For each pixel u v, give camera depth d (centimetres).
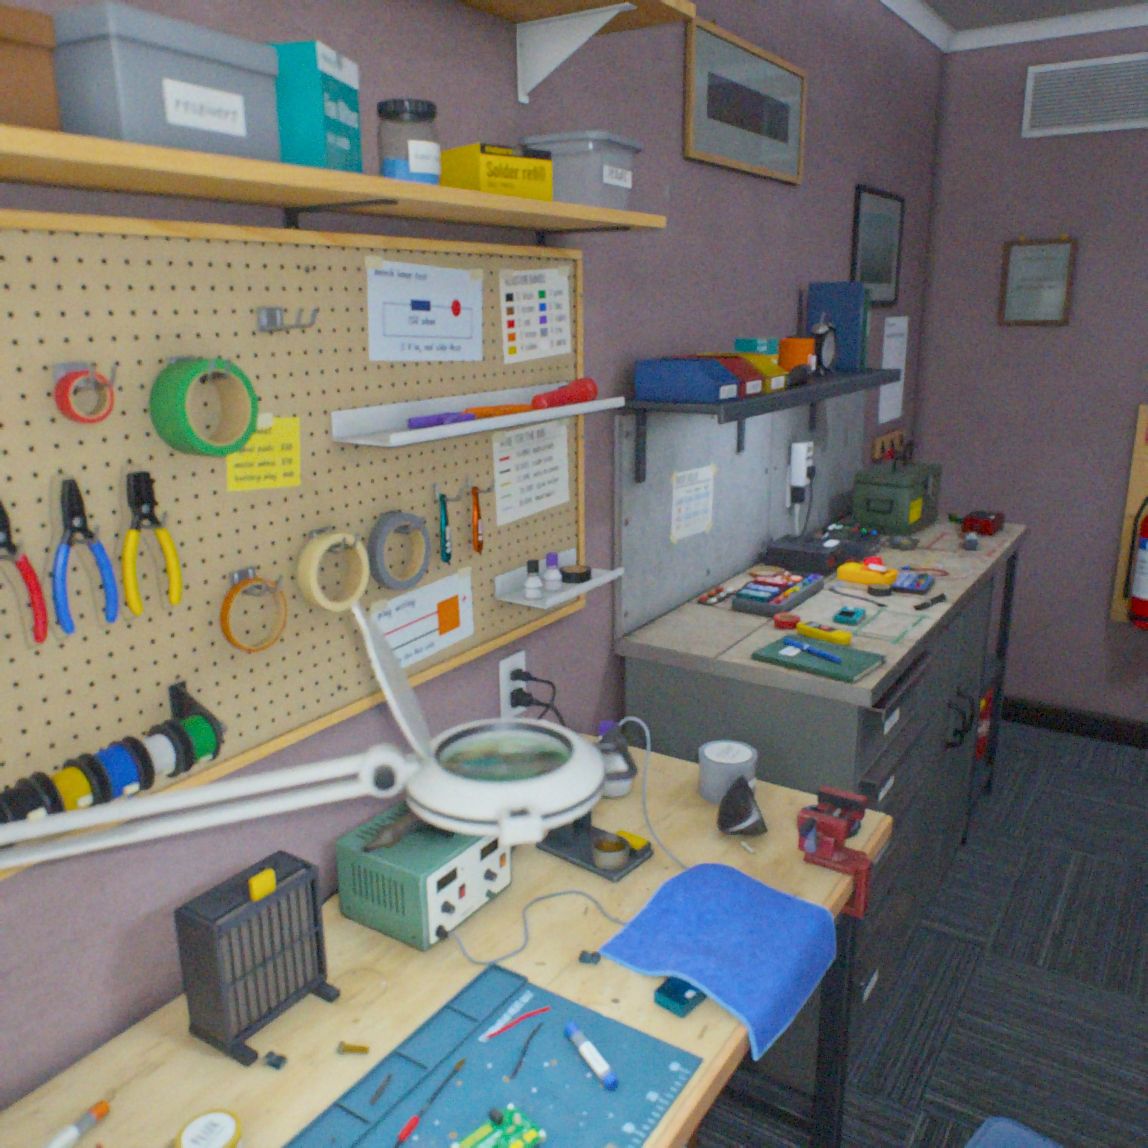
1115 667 356.1
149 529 108.6
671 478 213.4
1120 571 347.1
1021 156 336.3
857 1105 199.7
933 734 235.3
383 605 141.2
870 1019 220.5
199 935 108.4
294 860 119.4
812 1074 200.9
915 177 334.6
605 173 147.7
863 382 244.6
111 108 83.8
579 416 176.2
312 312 123.4
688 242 207.5
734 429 237.4
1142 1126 194.0
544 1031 114.8
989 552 270.0
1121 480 341.7
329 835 142.0
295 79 102.8
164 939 120.5
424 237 141.6
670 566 218.9
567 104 165.7
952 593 232.7
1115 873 279.2
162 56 86.0
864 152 289.5
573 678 192.5
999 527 292.2
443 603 152.5
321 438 127.4
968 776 283.8
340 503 131.8
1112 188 324.1
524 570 169.0
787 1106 178.0
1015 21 323.0
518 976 123.7
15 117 76.7
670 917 134.3
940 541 282.8
